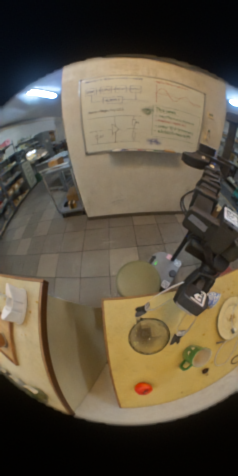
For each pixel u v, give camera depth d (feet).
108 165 3.432
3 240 4.741
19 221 5.691
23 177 6.738
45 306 0.837
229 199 7.300
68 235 4.940
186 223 0.523
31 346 0.478
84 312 1.894
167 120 2.128
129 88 1.145
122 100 1.538
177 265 3.593
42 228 5.227
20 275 3.630
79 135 2.343
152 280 2.348
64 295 3.425
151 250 4.529
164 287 3.195
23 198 7.145
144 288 2.252
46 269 3.940
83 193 4.203
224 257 0.489
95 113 1.812
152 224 5.308
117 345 0.966
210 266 0.591
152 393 0.461
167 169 3.721
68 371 0.623
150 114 1.987
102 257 4.344
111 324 1.122
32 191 8.097
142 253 4.454
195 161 1.126
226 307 1.082
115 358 0.857
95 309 2.636
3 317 0.395
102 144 2.749
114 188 4.247
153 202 5.027
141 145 2.913
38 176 8.589
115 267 4.121
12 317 0.495
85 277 3.875
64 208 5.325
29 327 0.605
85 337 1.563
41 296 0.827
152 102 1.603
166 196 4.793
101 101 1.480
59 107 5.238
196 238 0.582
